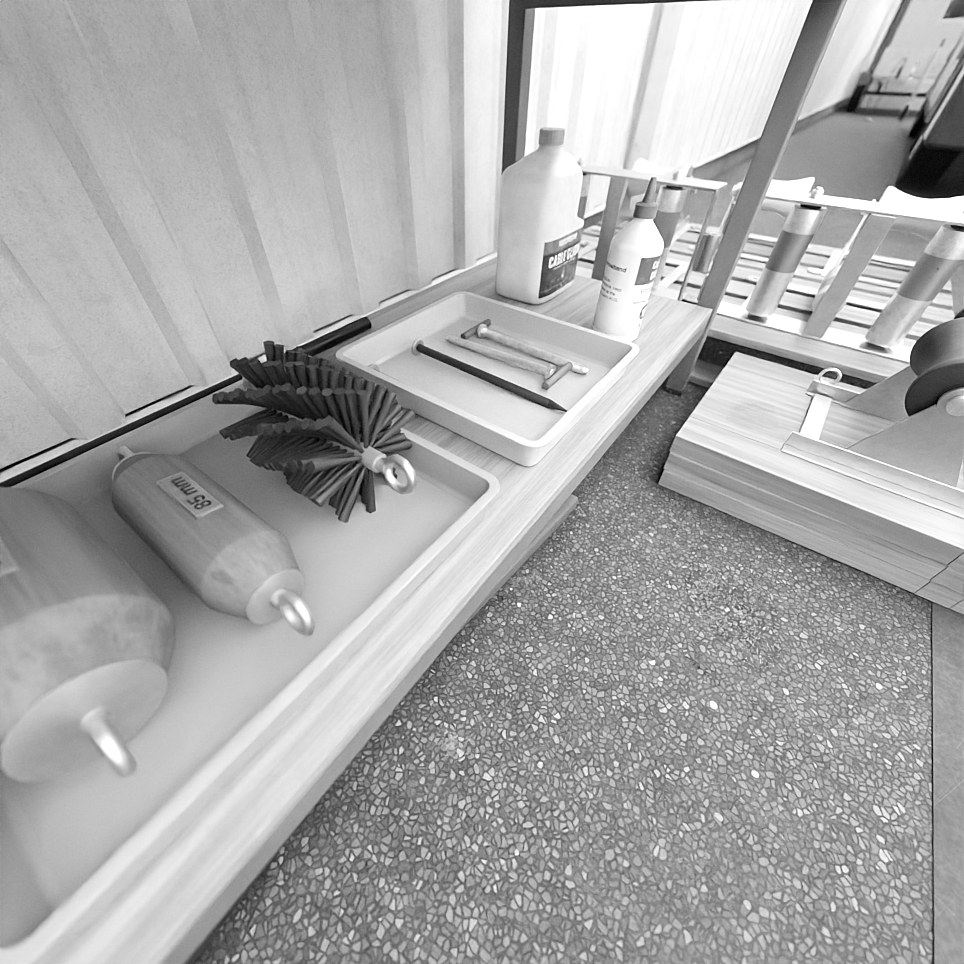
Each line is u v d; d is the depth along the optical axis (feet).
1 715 0.795
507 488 1.734
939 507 2.120
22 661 0.823
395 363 2.401
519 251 2.809
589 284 3.289
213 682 1.179
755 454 2.412
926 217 2.532
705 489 2.581
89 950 0.835
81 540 1.105
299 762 1.059
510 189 2.615
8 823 0.947
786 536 2.445
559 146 2.577
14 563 0.941
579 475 1.943
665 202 3.302
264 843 1.005
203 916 0.923
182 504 1.262
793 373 3.035
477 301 2.705
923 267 2.696
